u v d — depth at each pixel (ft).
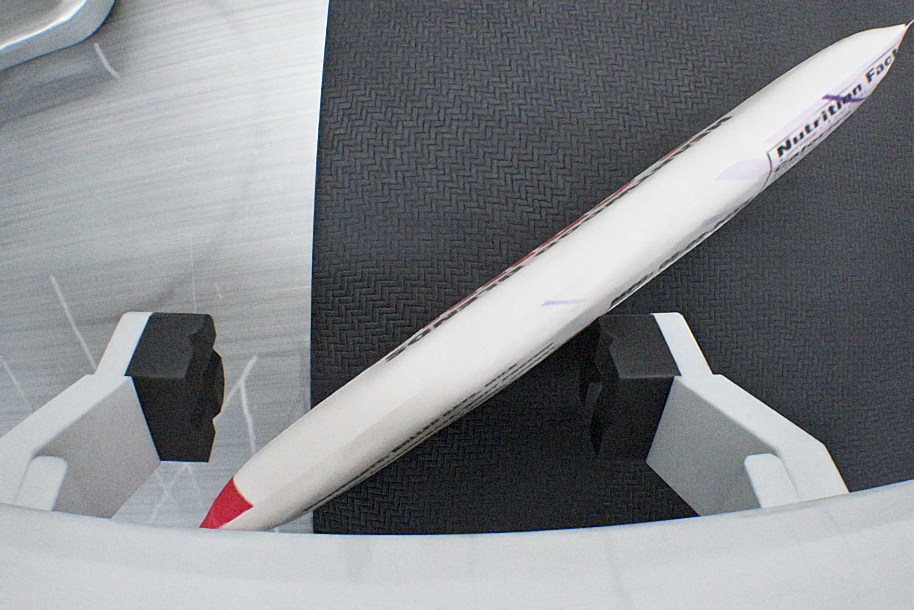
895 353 0.433
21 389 0.430
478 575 0.184
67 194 0.441
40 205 0.441
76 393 0.266
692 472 0.311
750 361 0.431
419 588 0.179
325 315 0.431
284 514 0.293
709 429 0.294
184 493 0.426
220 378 0.349
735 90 0.446
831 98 0.304
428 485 0.423
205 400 0.322
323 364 0.429
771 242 0.438
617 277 0.300
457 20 0.447
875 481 0.425
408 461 0.424
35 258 0.437
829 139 0.445
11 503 0.208
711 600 0.177
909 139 0.446
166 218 0.441
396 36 0.446
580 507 0.423
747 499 0.250
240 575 0.176
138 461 0.297
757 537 0.197
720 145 0.303
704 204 0.301
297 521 0.426
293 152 0.445
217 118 0.446
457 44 0.446
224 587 0.171
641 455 0.338
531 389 0.429
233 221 0.441
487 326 0.295
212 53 0.450
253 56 0.450
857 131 0.446
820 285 0.436
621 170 0.440
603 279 0.298
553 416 0.428
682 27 0.449
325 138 0.440
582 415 0.428
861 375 0.431
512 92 0.444
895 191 0.442
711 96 0.445
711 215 0.307
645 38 0.448
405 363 0.298
